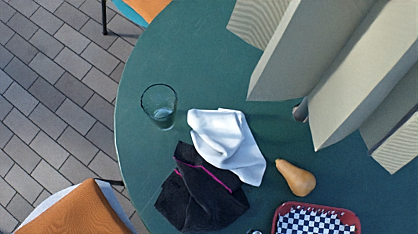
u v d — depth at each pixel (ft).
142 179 3.321
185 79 3.622
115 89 6.139
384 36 1.215
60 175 5.682
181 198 3.210
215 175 3.279
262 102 3.567
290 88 1.837
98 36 6.436
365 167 3.393
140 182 3.312
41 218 3.890
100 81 6.177
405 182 3.353
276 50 1.519
